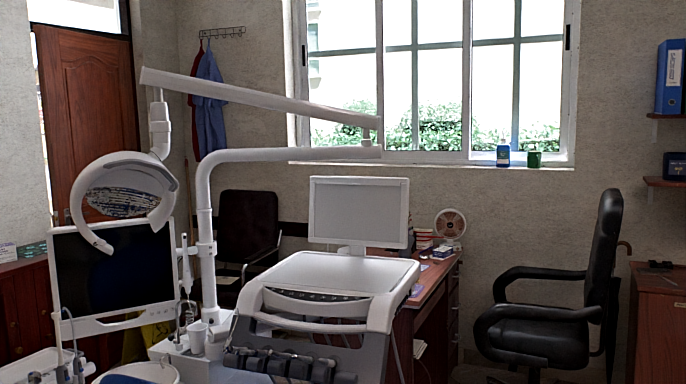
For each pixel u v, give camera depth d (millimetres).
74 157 3041
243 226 3710
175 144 3870
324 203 1968
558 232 3002
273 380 1631
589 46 2805
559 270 2840
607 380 2876
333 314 1545
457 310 3226
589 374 3035
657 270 2632
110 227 1667
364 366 1445
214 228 3944
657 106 2612
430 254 3069
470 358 3304
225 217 3779
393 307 1524
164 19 3721
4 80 2605
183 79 1554
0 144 2599
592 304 2312
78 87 3067
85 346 2668
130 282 1719
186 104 3903
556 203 2984
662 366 2479
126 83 3520
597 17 2771
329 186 1962
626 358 2917
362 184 1910
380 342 1455
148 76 1513
